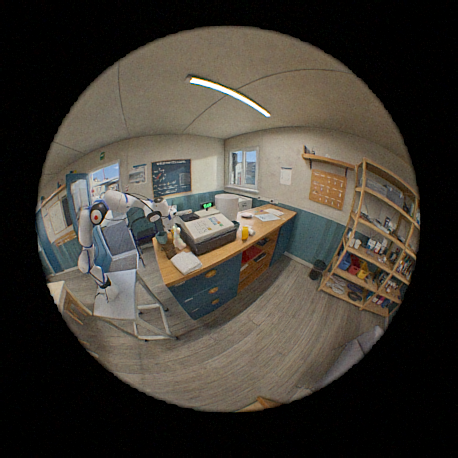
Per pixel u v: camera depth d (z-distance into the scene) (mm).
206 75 297
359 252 559
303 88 250
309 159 1128
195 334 696
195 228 804
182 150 1966
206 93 592
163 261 650
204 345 572
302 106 548
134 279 528
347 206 906
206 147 2288
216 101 777
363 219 531
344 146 638
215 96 667
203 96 643
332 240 1191
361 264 628
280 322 802
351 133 402
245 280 1412
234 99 736
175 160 1943
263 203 2189
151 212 575
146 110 567
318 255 1426
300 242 1705
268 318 896
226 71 260
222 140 2464
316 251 1456
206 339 653
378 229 300
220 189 2973
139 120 704
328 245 1258
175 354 365
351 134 415
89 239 213
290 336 569
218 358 421
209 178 2655
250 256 1170
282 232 1440
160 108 658
